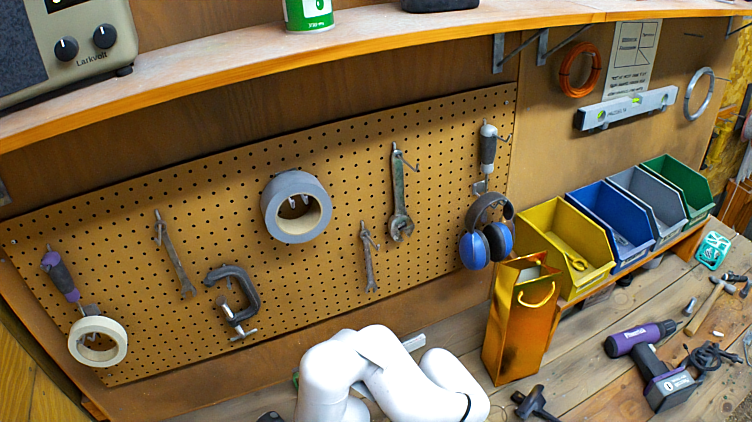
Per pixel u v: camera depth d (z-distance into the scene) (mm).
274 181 702
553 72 874
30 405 662
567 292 946
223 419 978
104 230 637
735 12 732
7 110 432
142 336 779
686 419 838
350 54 471
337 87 703
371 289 967
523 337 921
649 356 949
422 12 563
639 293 1188
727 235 1341
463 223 974
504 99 830
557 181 1078
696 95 1180
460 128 824
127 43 434
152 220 666
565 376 1003
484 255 924
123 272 691
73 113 378
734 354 907
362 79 713
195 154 663
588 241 1030
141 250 685
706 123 1304
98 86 442
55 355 740
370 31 498
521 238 1066
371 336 628
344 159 757
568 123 979
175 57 496
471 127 834
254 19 591
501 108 839
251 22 591
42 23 372
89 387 819
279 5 594
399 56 717
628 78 986
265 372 1015
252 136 689
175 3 532
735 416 1544
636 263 1029
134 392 880
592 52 838
